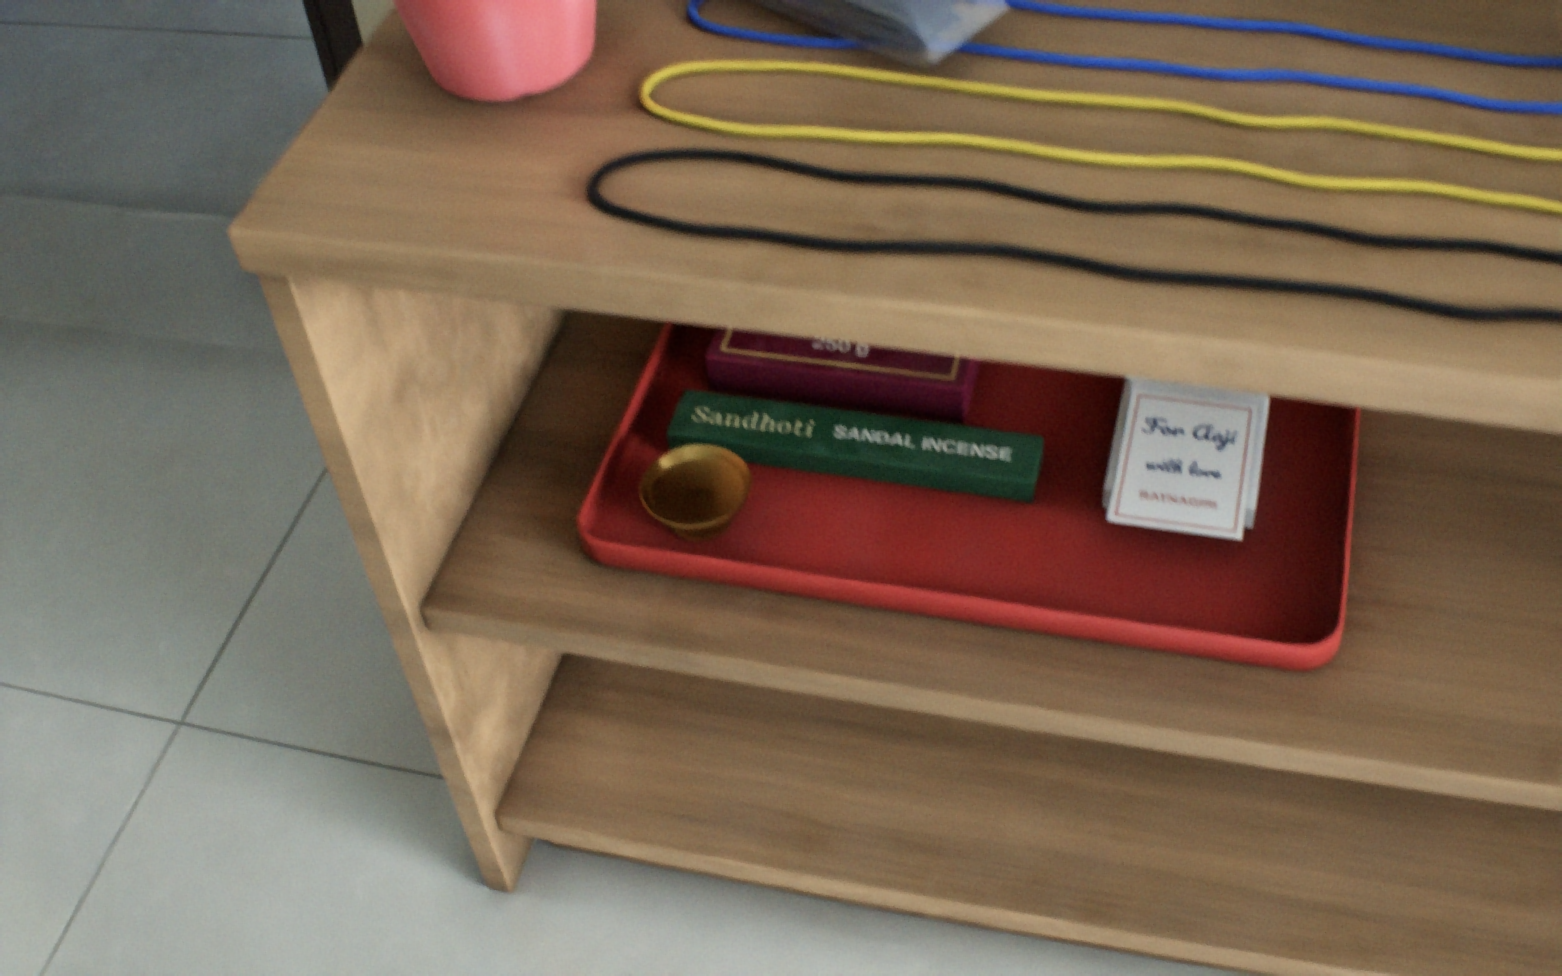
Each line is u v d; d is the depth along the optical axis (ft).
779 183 2.497
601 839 3.628
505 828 3.702
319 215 2.536
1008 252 2.344
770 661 3.062
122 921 3.854
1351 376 2.194
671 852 3.592
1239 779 3.590
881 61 2.682
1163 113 2.543
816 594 3.122
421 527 3.172
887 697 3.028
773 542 3.232
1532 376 2.130
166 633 4.419
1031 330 2.280
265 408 4.954
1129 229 2.372
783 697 3.825
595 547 3.193
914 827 3.580
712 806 3.652
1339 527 3.138
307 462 4.794
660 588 3.192
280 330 2.710
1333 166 2.433
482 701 3.544
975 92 2.602
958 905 3.456
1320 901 3.384
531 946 3.749
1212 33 2.673
